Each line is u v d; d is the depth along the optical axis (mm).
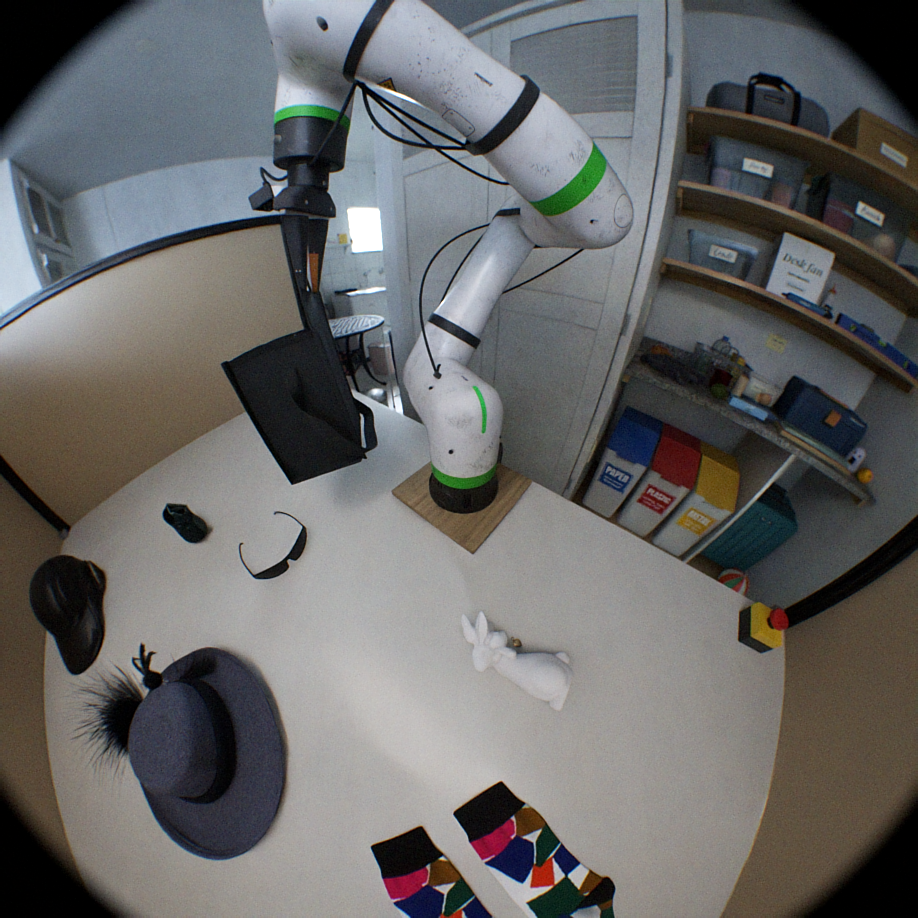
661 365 877
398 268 1151
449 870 109
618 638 331
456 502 495
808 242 327
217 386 738
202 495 535
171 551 401
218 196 1284
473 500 494
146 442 577
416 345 502
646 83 205
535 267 754
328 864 97
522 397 1109
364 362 2335
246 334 746
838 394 536
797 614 240
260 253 636
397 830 148
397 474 611
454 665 317
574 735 236
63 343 246
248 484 573
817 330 511
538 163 189
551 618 367
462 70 100
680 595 369
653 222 463
